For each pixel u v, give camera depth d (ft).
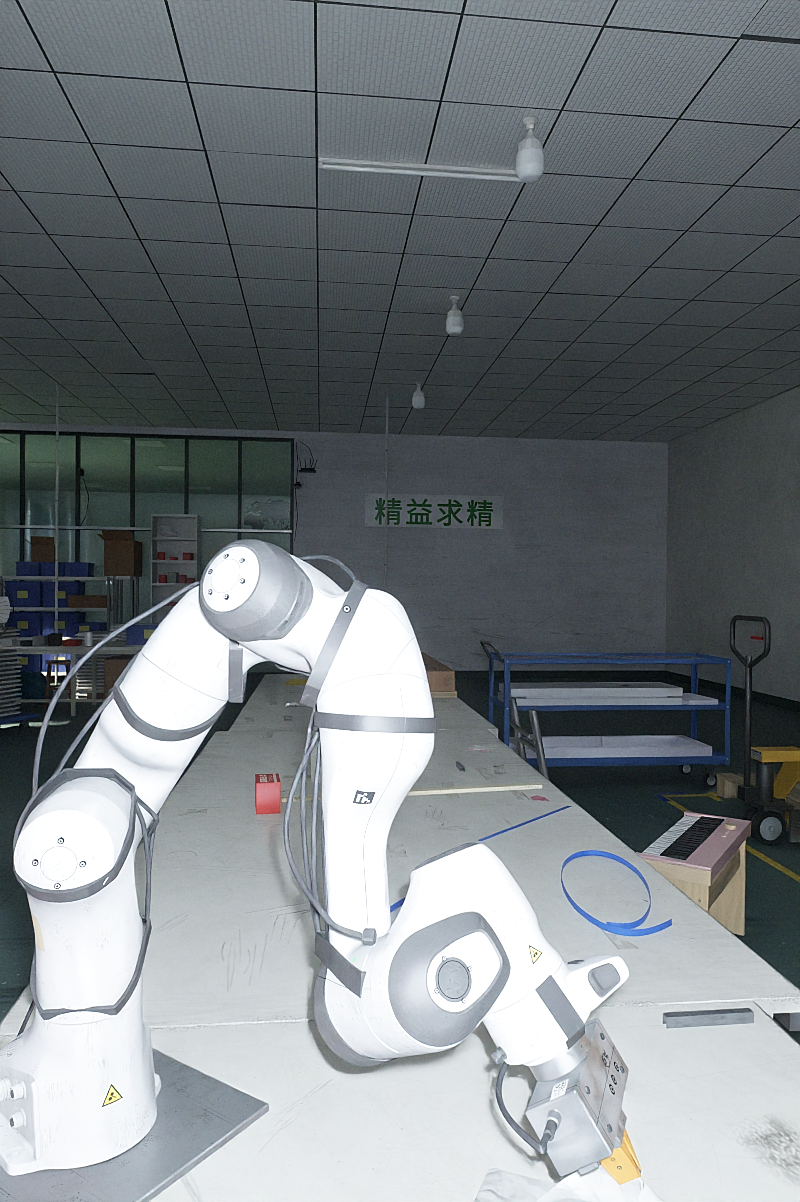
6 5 10.932
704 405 33.698
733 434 35.431
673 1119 3.094
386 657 2.479
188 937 4.668
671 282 20.431
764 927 10.690
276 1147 2.917
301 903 5.191
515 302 21.943
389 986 2.073
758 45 11.589
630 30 11.299
